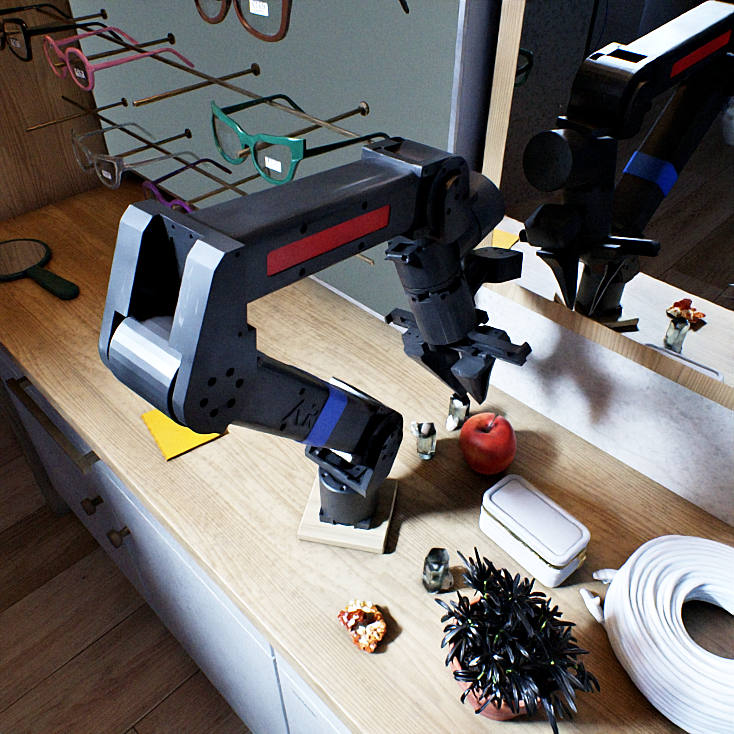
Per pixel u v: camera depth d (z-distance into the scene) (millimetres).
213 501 719
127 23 994
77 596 1447
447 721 550
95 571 1493
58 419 1065
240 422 450
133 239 384
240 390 408
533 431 797
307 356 903
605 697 564
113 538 1054
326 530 676
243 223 392
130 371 395
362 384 861
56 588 1461
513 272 653
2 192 1166
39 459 1484
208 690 1296
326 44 719
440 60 623
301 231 419
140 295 422
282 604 628
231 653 942
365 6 657
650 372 679
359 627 602
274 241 399
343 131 658
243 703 1065
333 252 450
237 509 711
